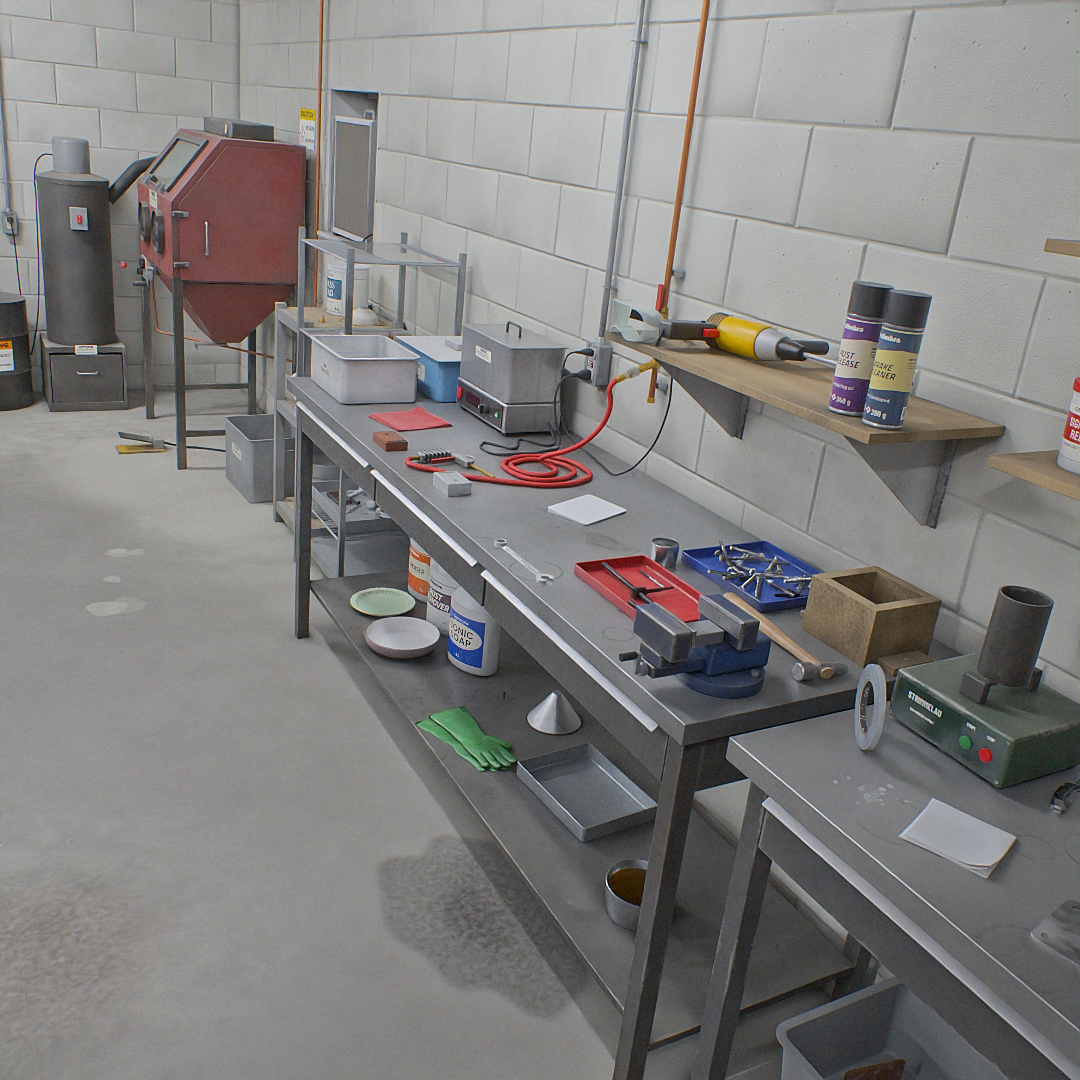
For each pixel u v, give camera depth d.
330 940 2.324
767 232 2.278
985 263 1.812
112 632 3.526
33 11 5.449
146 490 4.797
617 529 2.344
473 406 3.080
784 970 2.101
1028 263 1.736
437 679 3.049
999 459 1.584
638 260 2.712
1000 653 1.540
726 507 2.486
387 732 3.127
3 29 5.416
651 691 1.669
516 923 2.432
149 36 5.736
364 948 2.312
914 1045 1.888
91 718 3.038
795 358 1.998
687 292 2.543
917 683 1.601
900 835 1.375
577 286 2.986
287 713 3.169
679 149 2.523
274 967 2.235
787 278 2.236
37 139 5.662
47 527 4.291
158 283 6.216
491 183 3.394
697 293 2.510
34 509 4.454
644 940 1.798
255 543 4.355
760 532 2.386
